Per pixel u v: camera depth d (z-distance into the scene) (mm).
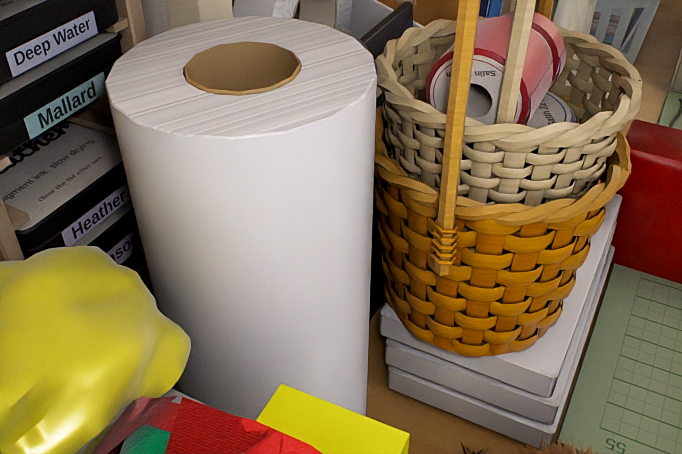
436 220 291
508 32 283
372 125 262
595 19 763
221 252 251
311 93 243
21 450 194
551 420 366
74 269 237
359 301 302
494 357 358
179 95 242
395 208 318
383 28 388
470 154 277
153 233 262
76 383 204
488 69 271
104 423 206
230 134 221
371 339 451
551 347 361
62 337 213
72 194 298
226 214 239
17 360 197
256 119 229
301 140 228
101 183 310
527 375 354
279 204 239
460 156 266
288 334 280
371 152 269
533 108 279
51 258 239
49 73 270
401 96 289
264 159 227
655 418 398
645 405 405
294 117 230
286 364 291
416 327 360
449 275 318
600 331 451
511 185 285
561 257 309
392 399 414
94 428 204
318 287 272
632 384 418
